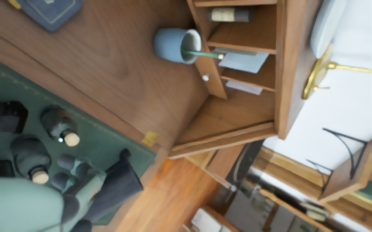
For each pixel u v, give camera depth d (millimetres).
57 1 235
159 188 2030
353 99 546
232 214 4350
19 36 233
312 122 767
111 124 385
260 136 488
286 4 190
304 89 386
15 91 250
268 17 354
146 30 364
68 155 148
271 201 4147
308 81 371
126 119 409
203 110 612
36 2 221
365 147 659
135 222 1925
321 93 600
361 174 571
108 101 360
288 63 252
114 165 402
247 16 314
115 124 392
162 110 487
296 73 268
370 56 418
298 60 246
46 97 279
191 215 3124
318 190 1807
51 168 325
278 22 224
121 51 342
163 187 2087
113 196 342
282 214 3948
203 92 604
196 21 360
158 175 1919
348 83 510
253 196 4347
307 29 220
